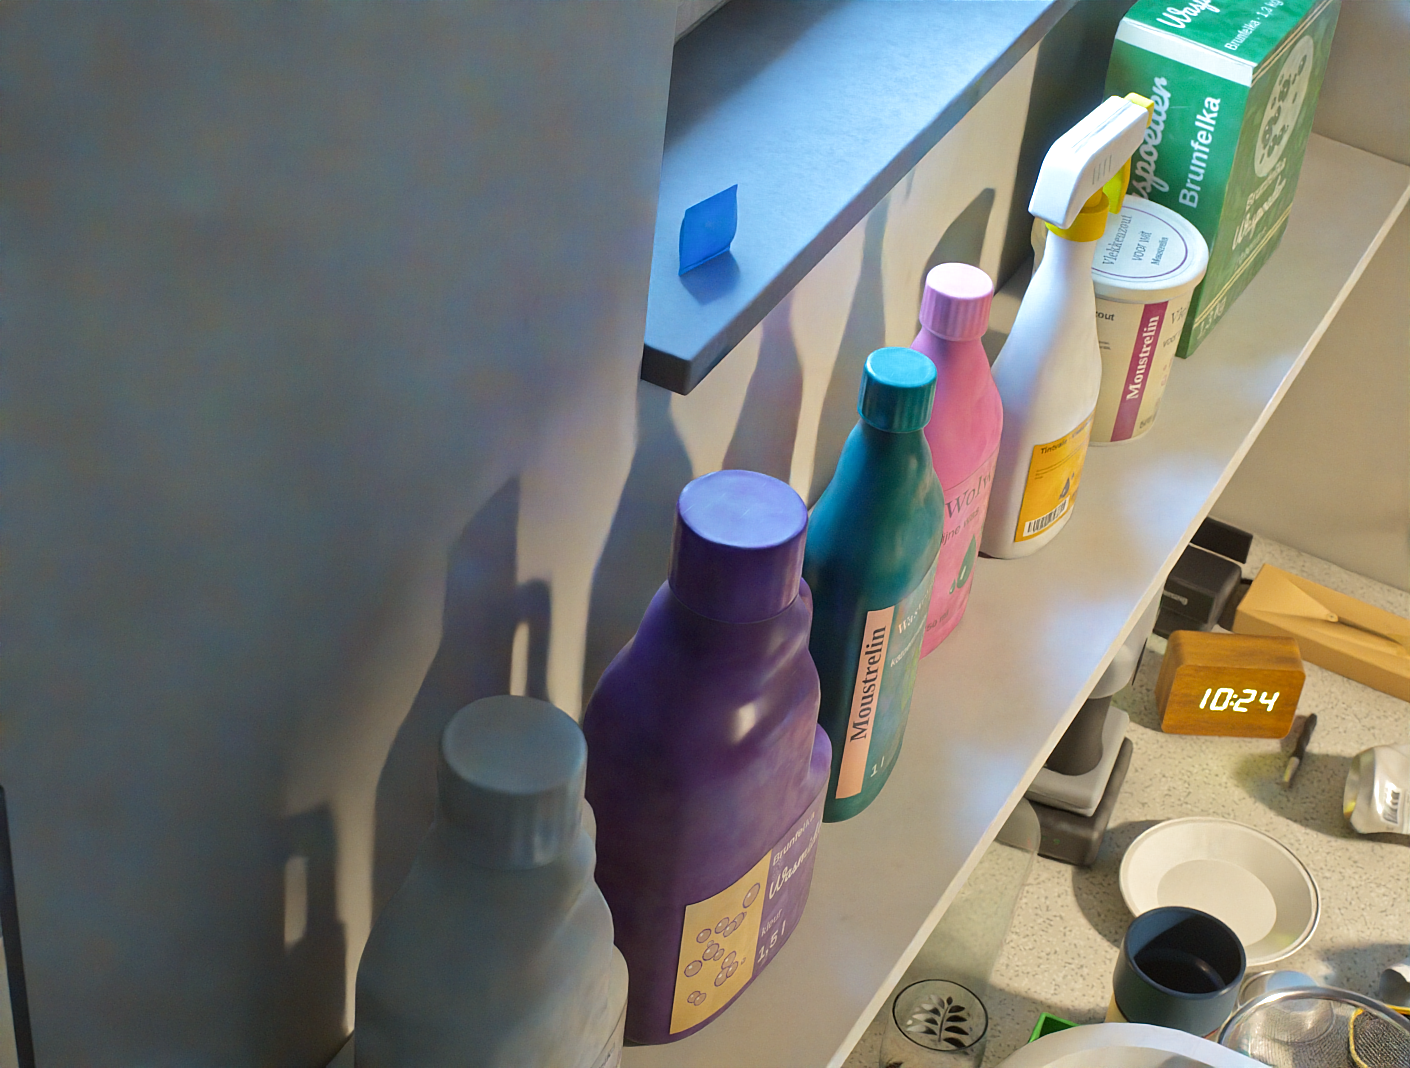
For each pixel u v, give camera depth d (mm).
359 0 933
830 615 1326
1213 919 1737
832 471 1640
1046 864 1934
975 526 1491
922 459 1310
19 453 848
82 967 1012
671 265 1346
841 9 1572
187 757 1028
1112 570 1600
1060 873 1928
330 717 1131
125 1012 1058
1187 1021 1696
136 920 1038
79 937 1001
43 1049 1007
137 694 975
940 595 1492
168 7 829
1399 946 1900
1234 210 1730
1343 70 2000
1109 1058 1490
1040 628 1553
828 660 1343
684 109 1465
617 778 1188
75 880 983
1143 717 2065
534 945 1059
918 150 1475
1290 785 2020
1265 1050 1770
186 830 1049
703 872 1215
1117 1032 1495
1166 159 1702
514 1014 1053
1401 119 1998
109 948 1026
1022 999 1832
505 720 1055
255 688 1059
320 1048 1253
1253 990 1842
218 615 1009
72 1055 1030
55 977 995
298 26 903
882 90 1502
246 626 1033
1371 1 1958
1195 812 1989
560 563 1300
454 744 1042
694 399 1381
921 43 1549
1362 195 1969
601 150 1164
